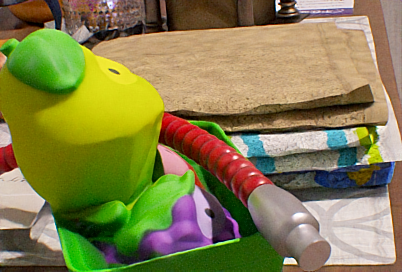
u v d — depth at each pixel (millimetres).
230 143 378
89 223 318
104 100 309
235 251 300
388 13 1497
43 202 435
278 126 439
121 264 307
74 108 307
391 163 447
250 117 442
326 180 449
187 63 505
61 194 316
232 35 554
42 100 308
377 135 446
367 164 438
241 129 441
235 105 439
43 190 319
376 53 667
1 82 314
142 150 318
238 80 469
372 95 435
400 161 479
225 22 679
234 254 300
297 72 473
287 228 282
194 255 296
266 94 443
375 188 448
